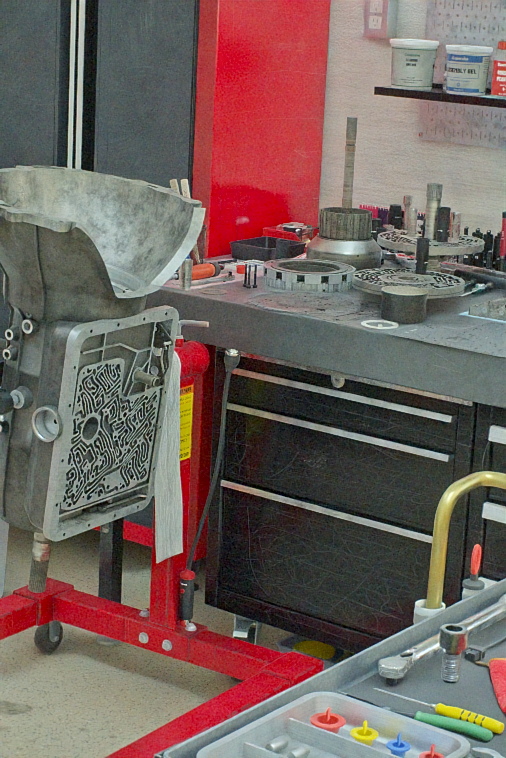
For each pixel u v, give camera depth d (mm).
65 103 4444
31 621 3917
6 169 3442
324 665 3839
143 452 3491
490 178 4246
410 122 4356
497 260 4162
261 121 4290
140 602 4378
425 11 4280
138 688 3869
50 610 3960
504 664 1919
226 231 4257
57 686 3858
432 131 4301
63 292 3230
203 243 3994
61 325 3235
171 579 3755
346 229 4016
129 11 4245
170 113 4218
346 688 1872
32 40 4453
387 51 4364
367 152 4447
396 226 4358
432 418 3454
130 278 3445
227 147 4200
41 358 3309
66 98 4442
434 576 2035
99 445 3356
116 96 4313
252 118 4259
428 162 4344
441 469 3483
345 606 3683
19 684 3858
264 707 1754
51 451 3280
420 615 2037
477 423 3408
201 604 4385
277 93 4322
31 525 3417
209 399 4326
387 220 4368
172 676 3942
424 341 3396
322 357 3559
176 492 3692
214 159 4168
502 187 4230
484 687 1890
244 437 3775
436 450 3479
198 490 4358
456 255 4193
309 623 3741
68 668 3957
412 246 3878
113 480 3432
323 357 3557
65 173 3520
